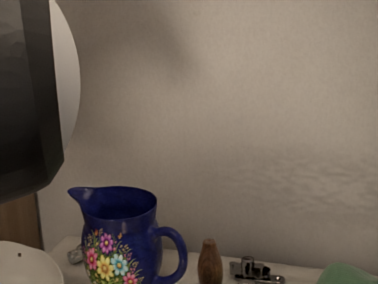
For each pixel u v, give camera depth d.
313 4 1.117
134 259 1.112
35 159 0.366
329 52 1.130
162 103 1.237
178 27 1.192
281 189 1.215
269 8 1.139
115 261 1.110
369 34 1.104
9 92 0.349
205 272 0.943
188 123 1.233
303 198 1.208
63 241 1.326
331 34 1.121
